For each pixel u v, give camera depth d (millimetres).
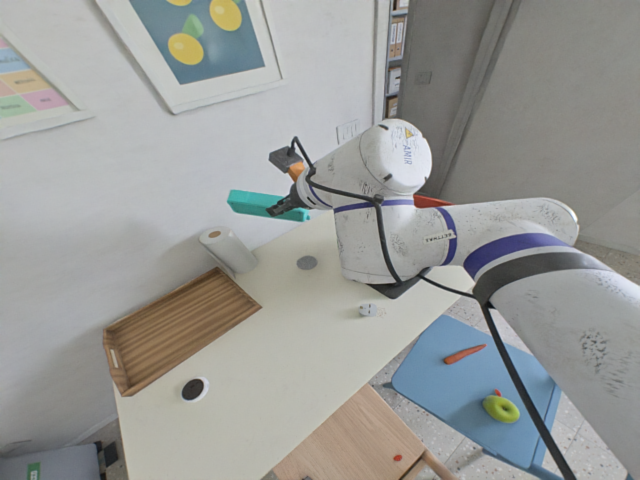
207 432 482
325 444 640
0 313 559
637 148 1019
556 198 1365
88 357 805
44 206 481
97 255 605
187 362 607
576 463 801
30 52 349
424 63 1425
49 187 467
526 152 1297
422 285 675
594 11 847
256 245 947
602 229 1410
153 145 525
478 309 1276
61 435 989
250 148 665
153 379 572
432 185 2036
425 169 245
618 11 816
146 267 713
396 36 2412
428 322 587
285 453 437
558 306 150
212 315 702
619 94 945
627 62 879
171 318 718
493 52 1121
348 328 609
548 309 153
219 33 465
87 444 1027
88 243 575
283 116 662
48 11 343
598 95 982
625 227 1327
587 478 772
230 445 459
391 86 2797
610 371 119
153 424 509
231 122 591
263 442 455
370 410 682
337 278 745
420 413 971
